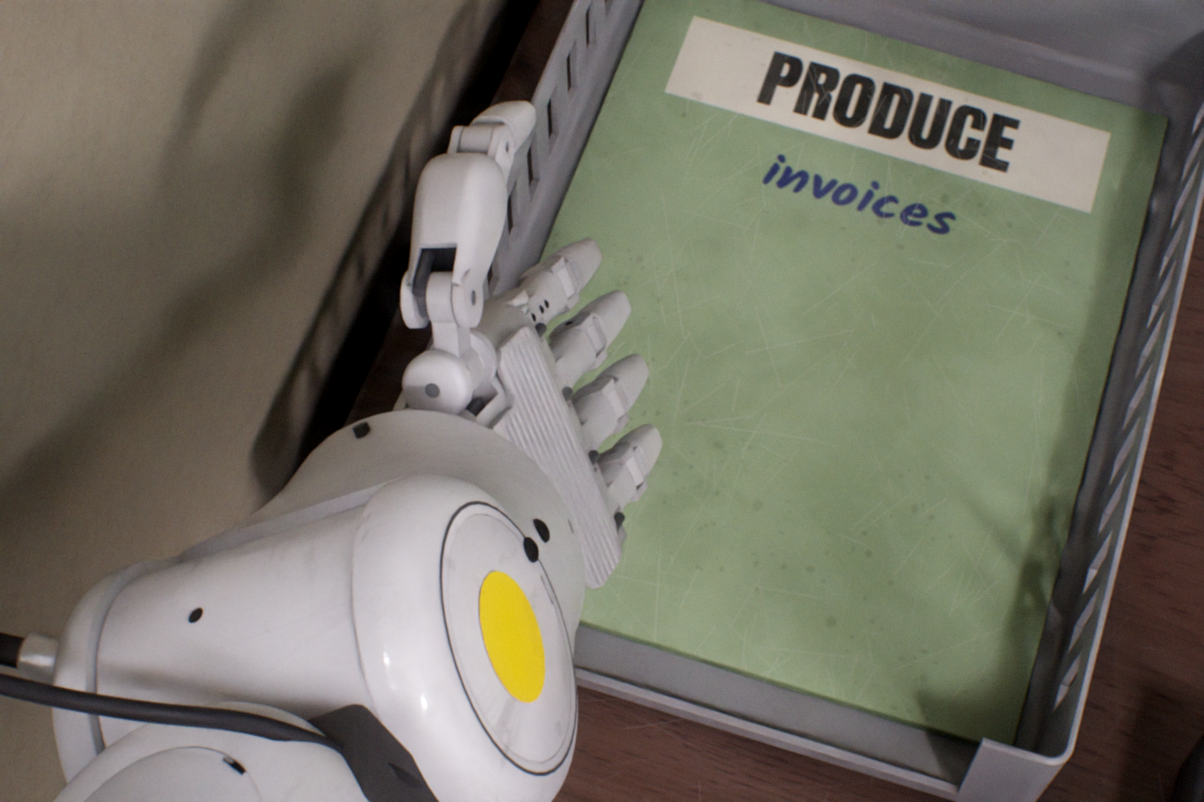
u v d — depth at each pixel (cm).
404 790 46.7
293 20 75.4
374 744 45.9
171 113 67.2
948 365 92.3
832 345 92.6
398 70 89.5
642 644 86.6
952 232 95.4
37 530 66.8
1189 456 91.6
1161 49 98.3
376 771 45.6
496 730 48.6
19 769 71.2
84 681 50.4
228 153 73.2
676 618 86.7
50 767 74.1
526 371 63.9
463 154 62.2
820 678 85.7
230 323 78.8
